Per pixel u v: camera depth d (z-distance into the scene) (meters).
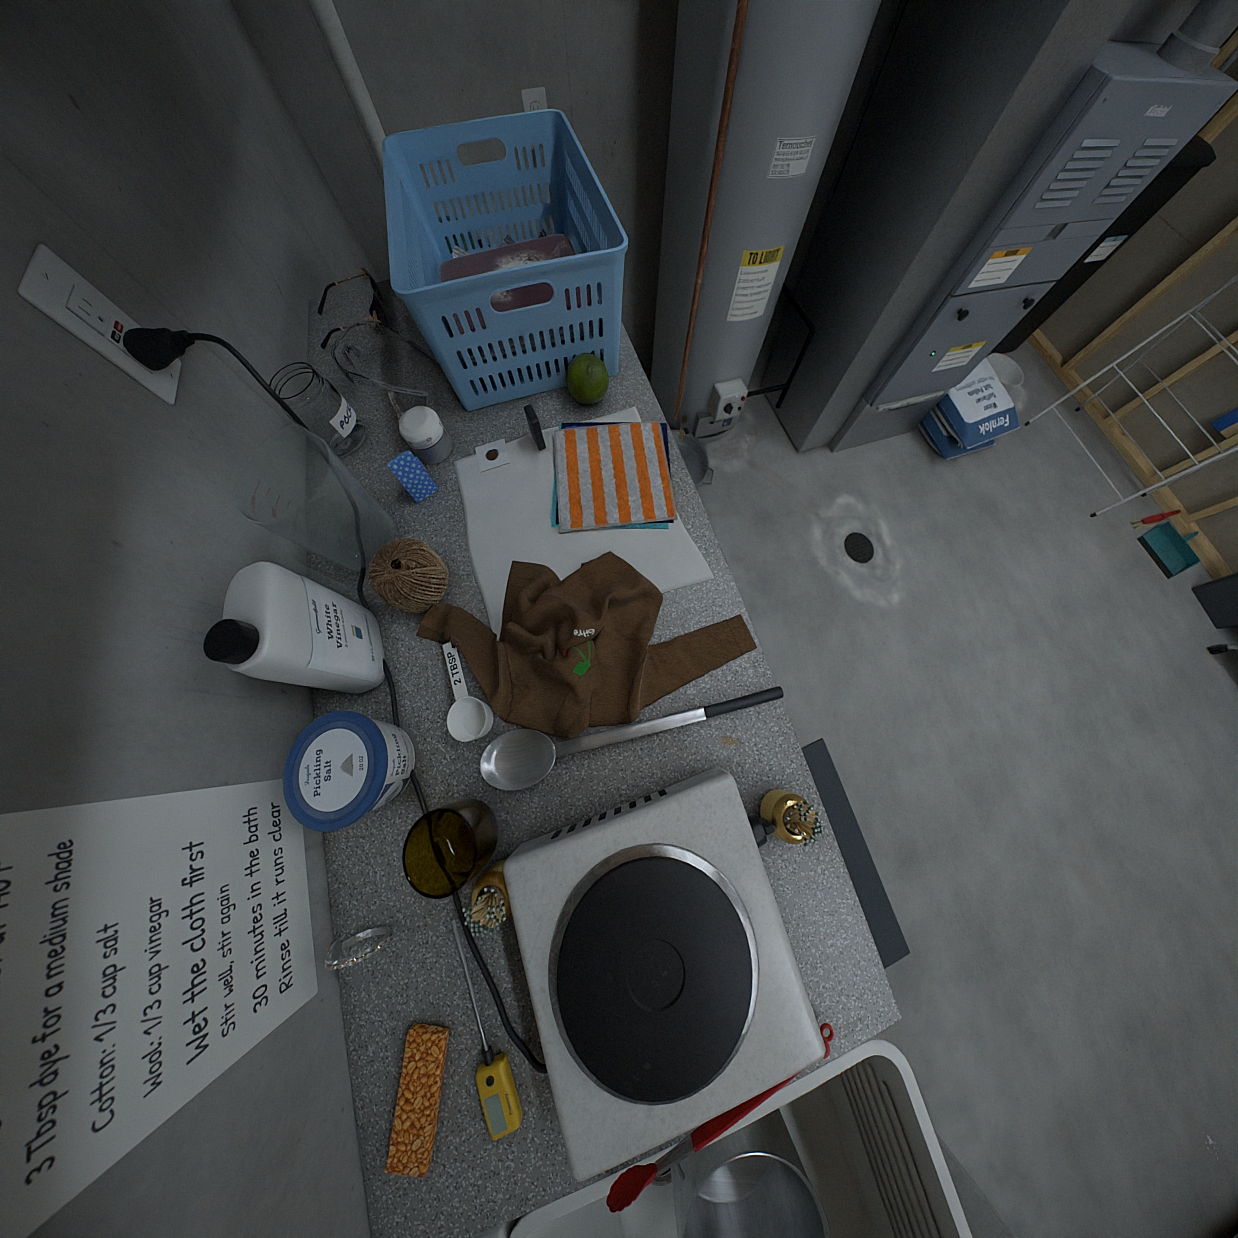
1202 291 1.417
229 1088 0.242
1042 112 0.676
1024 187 0.781
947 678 1.398
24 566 0.216
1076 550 1.601
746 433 1.721
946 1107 0.993
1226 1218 0.899
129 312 0.322
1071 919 1.150
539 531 0.515
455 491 0.532
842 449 1.702
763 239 0.947
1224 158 1.253
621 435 0.557
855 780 1.279
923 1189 0.377
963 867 1.197
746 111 0.724
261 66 0.672
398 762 0.381
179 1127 0.210
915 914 1.153
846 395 1.392
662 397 1.565
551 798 0.416
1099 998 1.079
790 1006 0.300
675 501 0.536
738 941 0.304
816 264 1.238
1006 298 1.083
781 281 1.118
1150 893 1.175
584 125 0.953
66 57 0.301
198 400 0.380
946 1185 0.342
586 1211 0.467
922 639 1.444
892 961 1.103
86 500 0.259
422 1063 0.326
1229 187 1.265
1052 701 1.381
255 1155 0.242
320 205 0.806
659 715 0.447
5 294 0.232
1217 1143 0.955
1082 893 1.174
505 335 0.480
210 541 0.358
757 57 0.652
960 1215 0.334
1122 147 0.731
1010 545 1.593
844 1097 0.545
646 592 0.478
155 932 0.231
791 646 1.419
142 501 0.300
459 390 0.534
